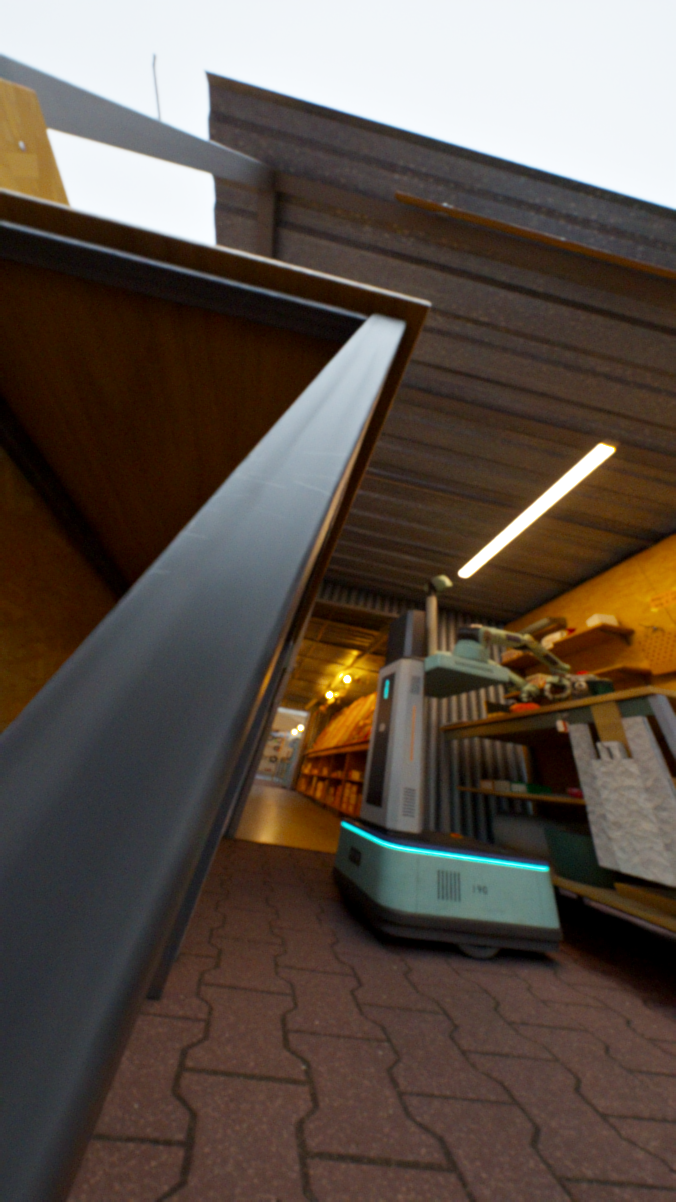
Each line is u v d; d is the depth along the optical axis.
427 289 1.166
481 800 2.044
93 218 0.265
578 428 1.479
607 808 0.998
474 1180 0.349
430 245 1.083
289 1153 0.346
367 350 0.201
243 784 1.878
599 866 1.184
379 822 1.097
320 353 0.326
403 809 1.075
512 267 1.093
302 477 0.096
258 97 0.899
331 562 2.748
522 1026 0.611
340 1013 0.566
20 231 0.259
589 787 1.073
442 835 1.240
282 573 0.070
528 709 1.607
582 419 1.455
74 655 0.052
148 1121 0.354
